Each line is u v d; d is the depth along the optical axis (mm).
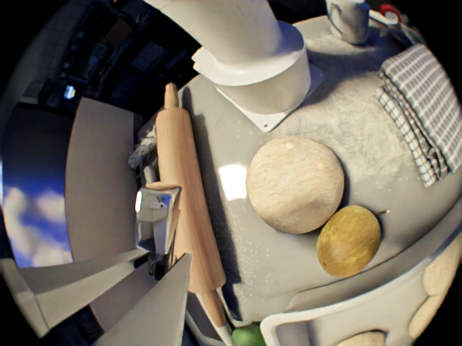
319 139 159
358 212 99
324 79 145
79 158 222
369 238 80
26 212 87
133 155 297
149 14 707
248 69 122
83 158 232
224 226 218
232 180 215
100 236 222
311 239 159
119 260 53
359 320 97
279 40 97
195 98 260
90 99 259
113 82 1389
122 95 1406
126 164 336
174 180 193
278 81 120
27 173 100
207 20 66
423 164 69
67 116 199
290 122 177
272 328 101
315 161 123
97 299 152
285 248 174
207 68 151
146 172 279
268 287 179
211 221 229
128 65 1166
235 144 215
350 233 90
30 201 100
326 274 143
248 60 113
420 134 61
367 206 126
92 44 3215
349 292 94
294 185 129
